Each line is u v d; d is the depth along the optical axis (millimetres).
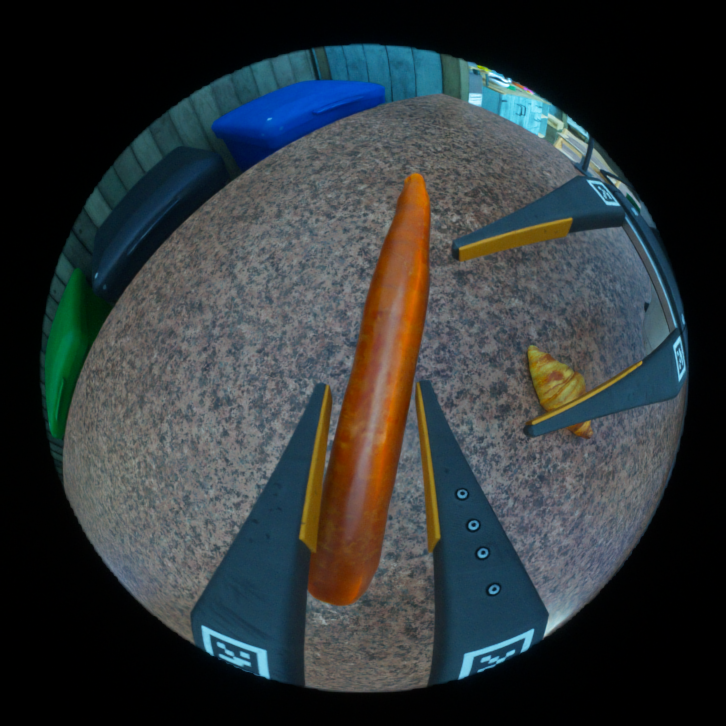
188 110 480
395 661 215
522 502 273
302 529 60
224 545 283
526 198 384
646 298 320
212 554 280
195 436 322
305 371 332
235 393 332
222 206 427
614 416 282
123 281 510
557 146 941
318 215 393
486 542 53
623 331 310
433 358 325
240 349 347
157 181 480
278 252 381
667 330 133
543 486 275
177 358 353
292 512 63
